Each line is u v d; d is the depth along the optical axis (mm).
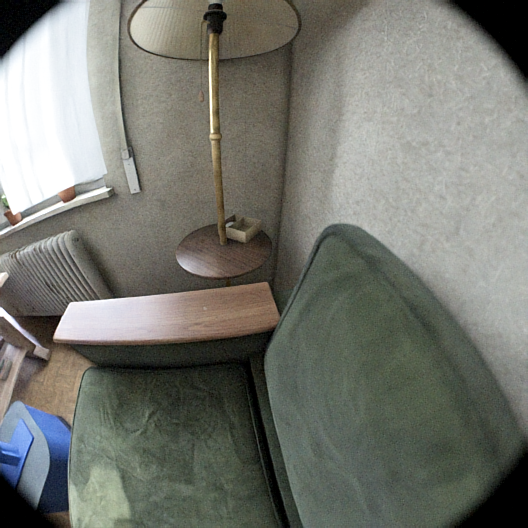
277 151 669
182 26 219
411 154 185
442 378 69
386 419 88
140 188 631
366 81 200
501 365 68
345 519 64
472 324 122
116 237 741
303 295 255
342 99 283
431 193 172
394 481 52
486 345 96
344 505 80
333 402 148
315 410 179
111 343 339
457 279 150
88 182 588
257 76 448
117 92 344
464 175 114
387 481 57
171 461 244
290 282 857
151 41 206
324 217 491
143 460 230
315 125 422
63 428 342
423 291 114
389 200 257
